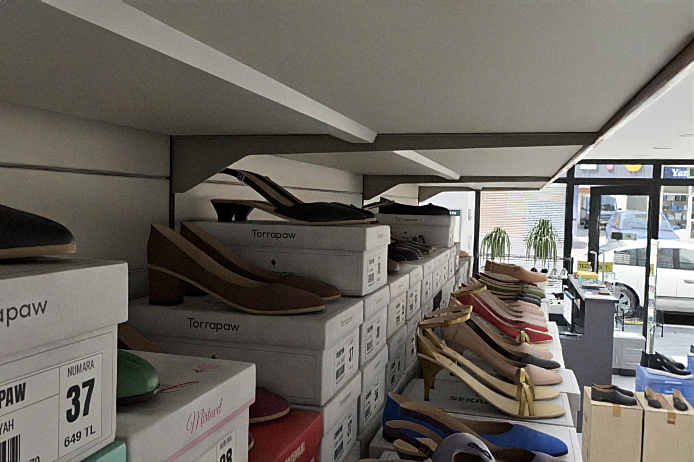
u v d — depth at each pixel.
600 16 0.315
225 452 0.501
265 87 0.492
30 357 0.294
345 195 1.930
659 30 0.337
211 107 0.658
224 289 0.791
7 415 0.281
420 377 1.518
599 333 4.938
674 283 9.690
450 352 1.180
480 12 0.313
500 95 0.546
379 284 1.040
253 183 0.984
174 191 0.968
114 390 0.356
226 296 0.788
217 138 0.944
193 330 0.790
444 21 0.329
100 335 0.342
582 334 5.254
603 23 0.326
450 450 0.673
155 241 0.819
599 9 0.303
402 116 0.692
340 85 0.517
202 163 0.953
